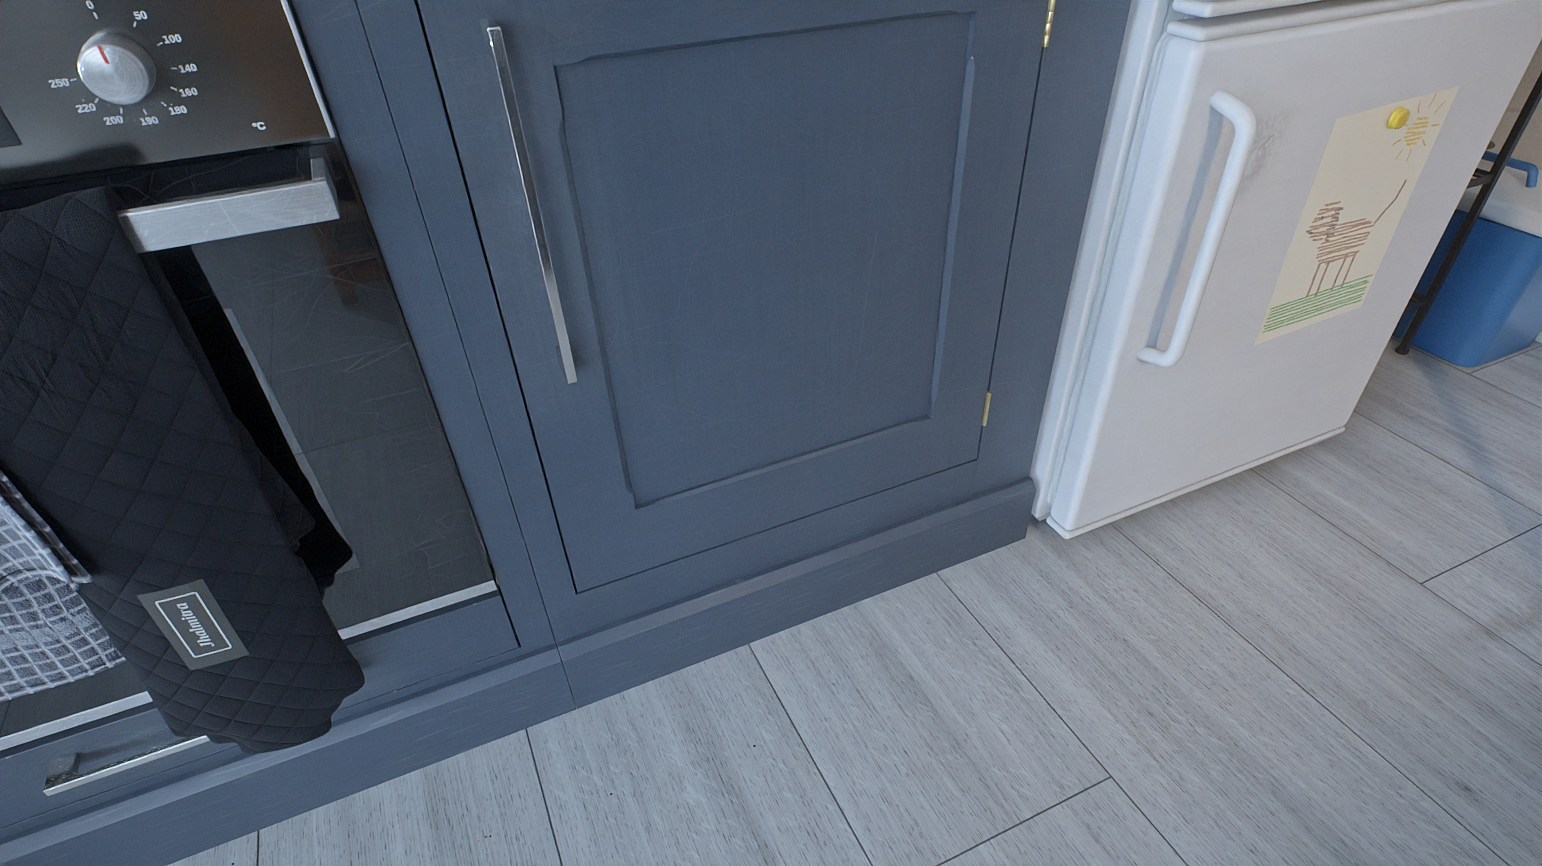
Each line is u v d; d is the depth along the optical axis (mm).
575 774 985
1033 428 1160
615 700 1065
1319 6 847
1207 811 930
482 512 846
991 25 777
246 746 750
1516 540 1250
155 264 558
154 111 542
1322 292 1122
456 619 912
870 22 728
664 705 1057
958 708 1043
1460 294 1576
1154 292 971
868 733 1019
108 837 855
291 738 752
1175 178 877
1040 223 946
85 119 530
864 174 821
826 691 1068
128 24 513
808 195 807
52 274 507
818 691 1068
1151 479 1212
